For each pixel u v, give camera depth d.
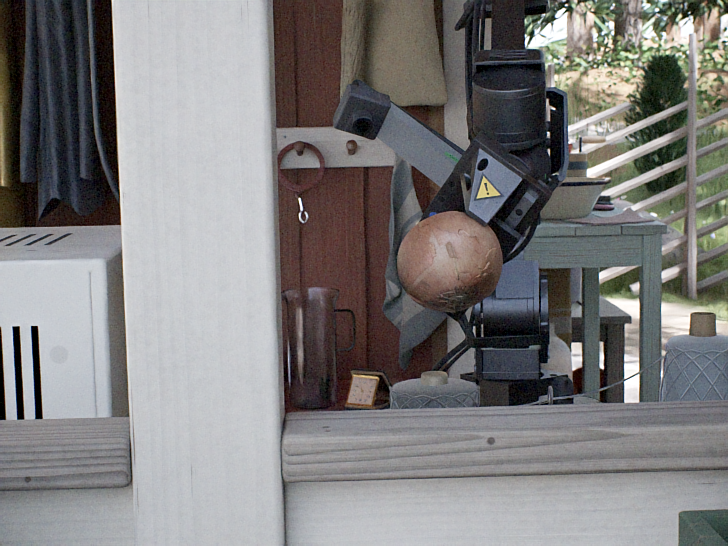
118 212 3.096
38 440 0.824
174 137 0.802
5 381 0.947
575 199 3.415
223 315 0.815
